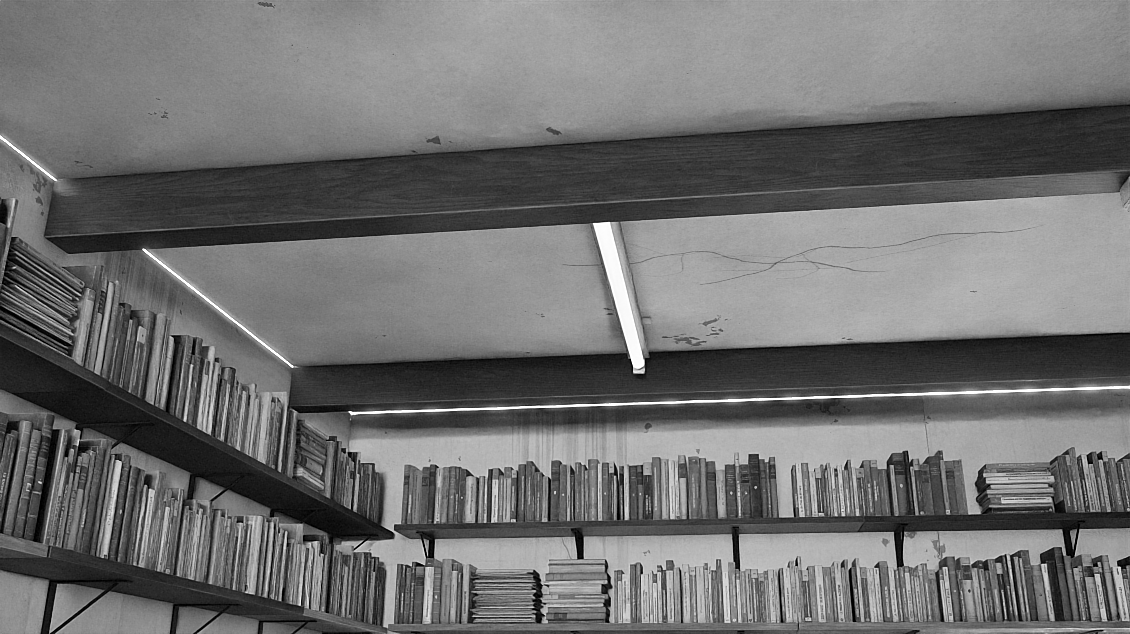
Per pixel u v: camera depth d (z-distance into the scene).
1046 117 2.216
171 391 2.666
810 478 3.973
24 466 2.072
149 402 2.543
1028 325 3.466
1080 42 2.001
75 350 2.273
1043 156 2.188
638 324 3.337
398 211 2.376
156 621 2.921
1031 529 3.971
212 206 2.456
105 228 2.480
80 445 2.380
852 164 2.247
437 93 2.185
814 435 4.230
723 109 2.235
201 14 1.942
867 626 3.729
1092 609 3.664
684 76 2.119
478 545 4.284
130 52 2.057
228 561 2.928
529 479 4.140
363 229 2.442
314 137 2.358
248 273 3.102
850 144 2.263
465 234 2.835
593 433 4.371
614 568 4.170
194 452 2.874
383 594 4.274
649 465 4.082
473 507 4.132
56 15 1.948
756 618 3.821
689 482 4.039
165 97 2.208
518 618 3.961
